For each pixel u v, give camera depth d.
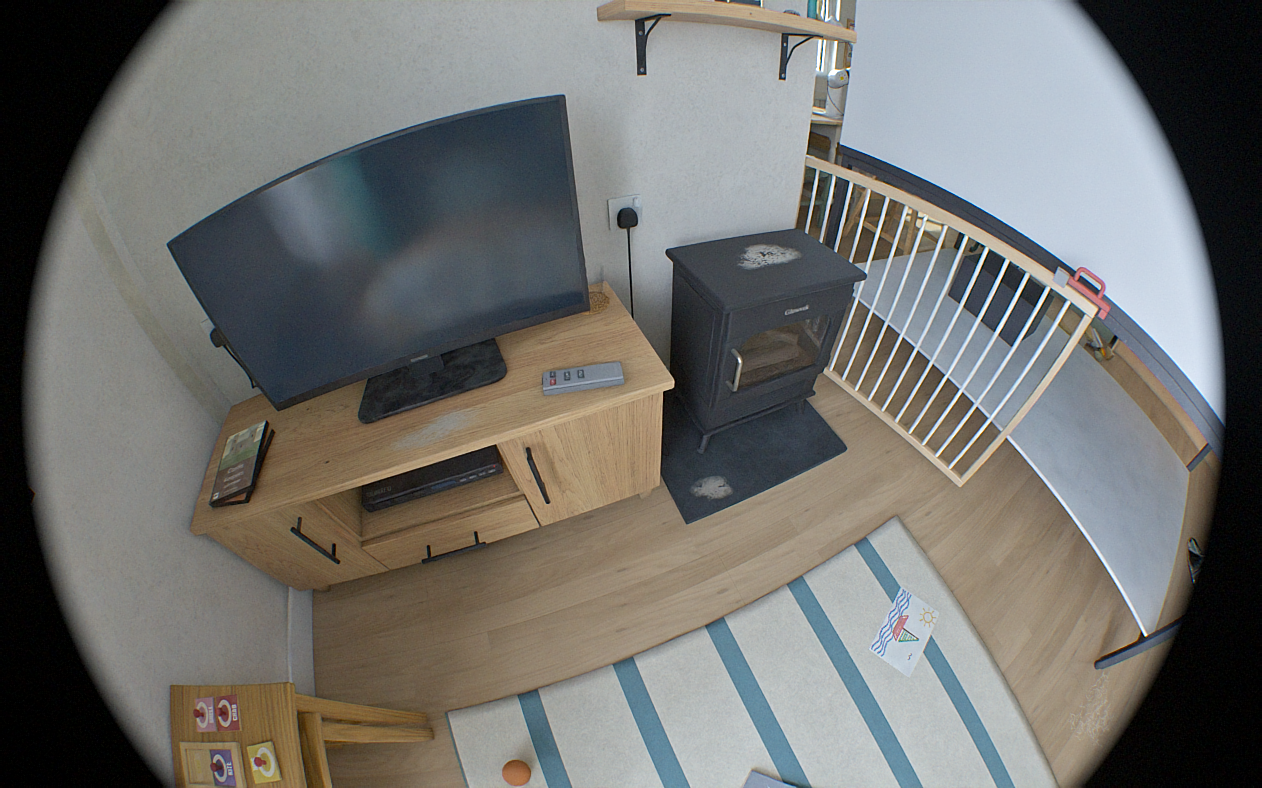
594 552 1.017
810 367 1.073
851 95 0.987
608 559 1.002
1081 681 0.482
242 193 0.527
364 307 0.613
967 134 0.689
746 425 1.260
